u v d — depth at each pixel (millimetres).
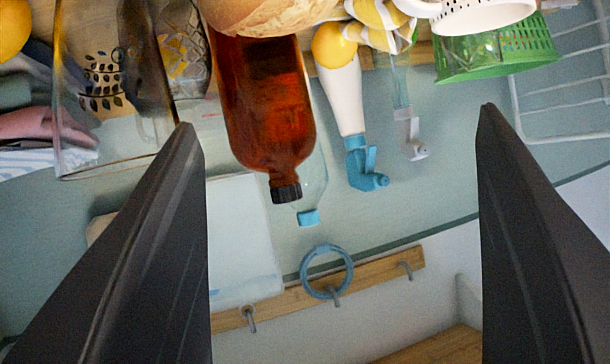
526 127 834
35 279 530
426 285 743
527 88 840
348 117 596
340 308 688
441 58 640
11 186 522
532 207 59
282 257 658
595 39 955
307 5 243
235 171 637
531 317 58
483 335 85
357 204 700
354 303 696
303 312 667
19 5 206
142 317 65
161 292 73
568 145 886
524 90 836
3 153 294
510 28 563
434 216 749
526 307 61
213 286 574
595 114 934
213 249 596
